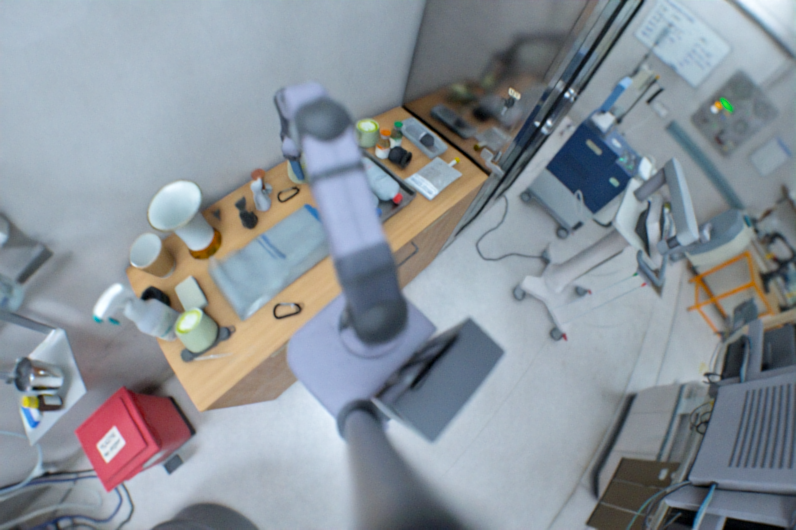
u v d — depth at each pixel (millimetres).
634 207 1092
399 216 880
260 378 761
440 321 1712
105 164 425
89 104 317
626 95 2435
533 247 2087
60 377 427
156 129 479
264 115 696
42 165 298
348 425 368
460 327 432
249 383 710
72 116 301
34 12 142
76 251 472
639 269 969
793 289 1522
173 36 360
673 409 1221
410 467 129
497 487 1344
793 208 1418
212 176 712
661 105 2185
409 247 944
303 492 1185
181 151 574
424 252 1256
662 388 1434
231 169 751
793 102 1019
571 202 1894
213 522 880
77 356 634
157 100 433
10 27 127
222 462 1160
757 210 1802
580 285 1834
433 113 1036
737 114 1533
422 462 1356
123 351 840
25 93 202
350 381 510
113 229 541
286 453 1256
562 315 1689
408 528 70
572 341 1817
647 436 1258
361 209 378
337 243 376
